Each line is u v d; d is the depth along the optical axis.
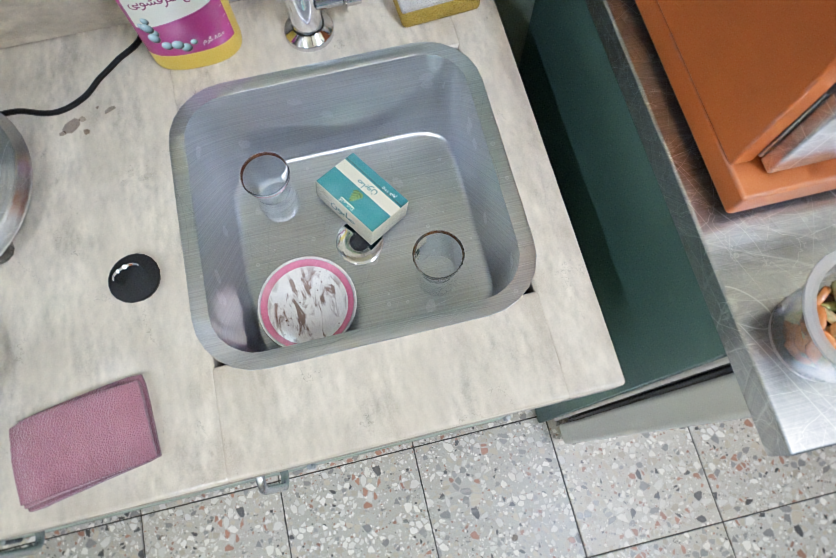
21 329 0.533
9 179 0.538
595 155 0.680
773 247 0.494
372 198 0.669
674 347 0.596
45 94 0.606
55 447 0.484
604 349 0.521
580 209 0.767
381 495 1.289
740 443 1.311
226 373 0.519
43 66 0.616
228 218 0.669
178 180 0.572
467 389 0.512
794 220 0.501
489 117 0.588
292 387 0.515
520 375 0.515
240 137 0.664
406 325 0.527
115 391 0.497
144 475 0.495
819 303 0.428
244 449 0.500
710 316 0.516
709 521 1.265
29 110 0.594
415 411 0.508
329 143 0.715
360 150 0.728
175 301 0.539
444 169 0.719
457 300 0.670
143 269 0.536
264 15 0.631
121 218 0.564
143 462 0.483
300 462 0.497
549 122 0.806
